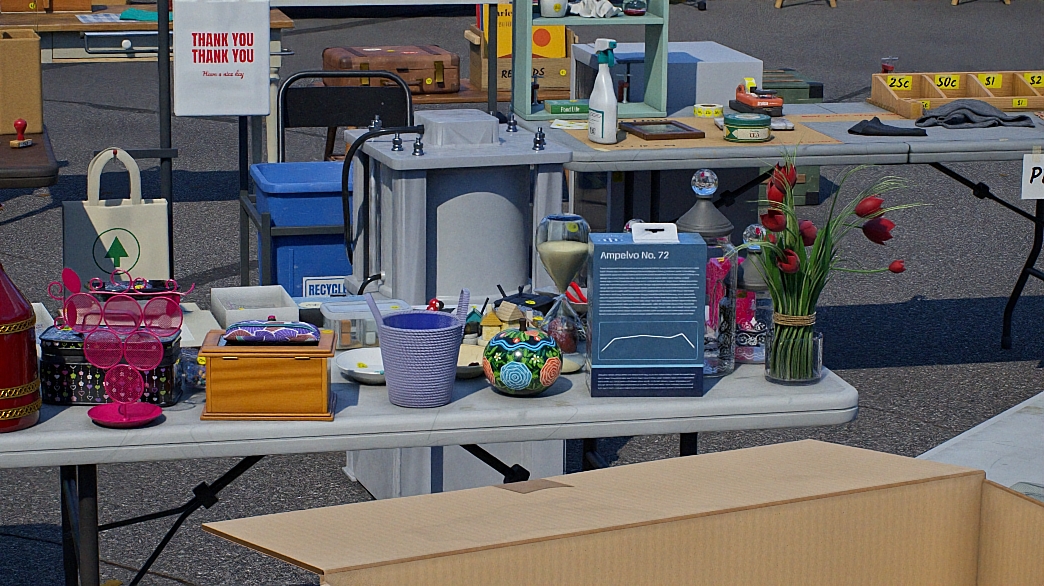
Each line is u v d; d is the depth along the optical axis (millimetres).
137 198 6505
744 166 6455
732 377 4153
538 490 2151
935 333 7671
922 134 6669
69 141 11032
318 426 3856
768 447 2310
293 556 1903
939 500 2098
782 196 4101
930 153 6564
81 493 3855
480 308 4600
